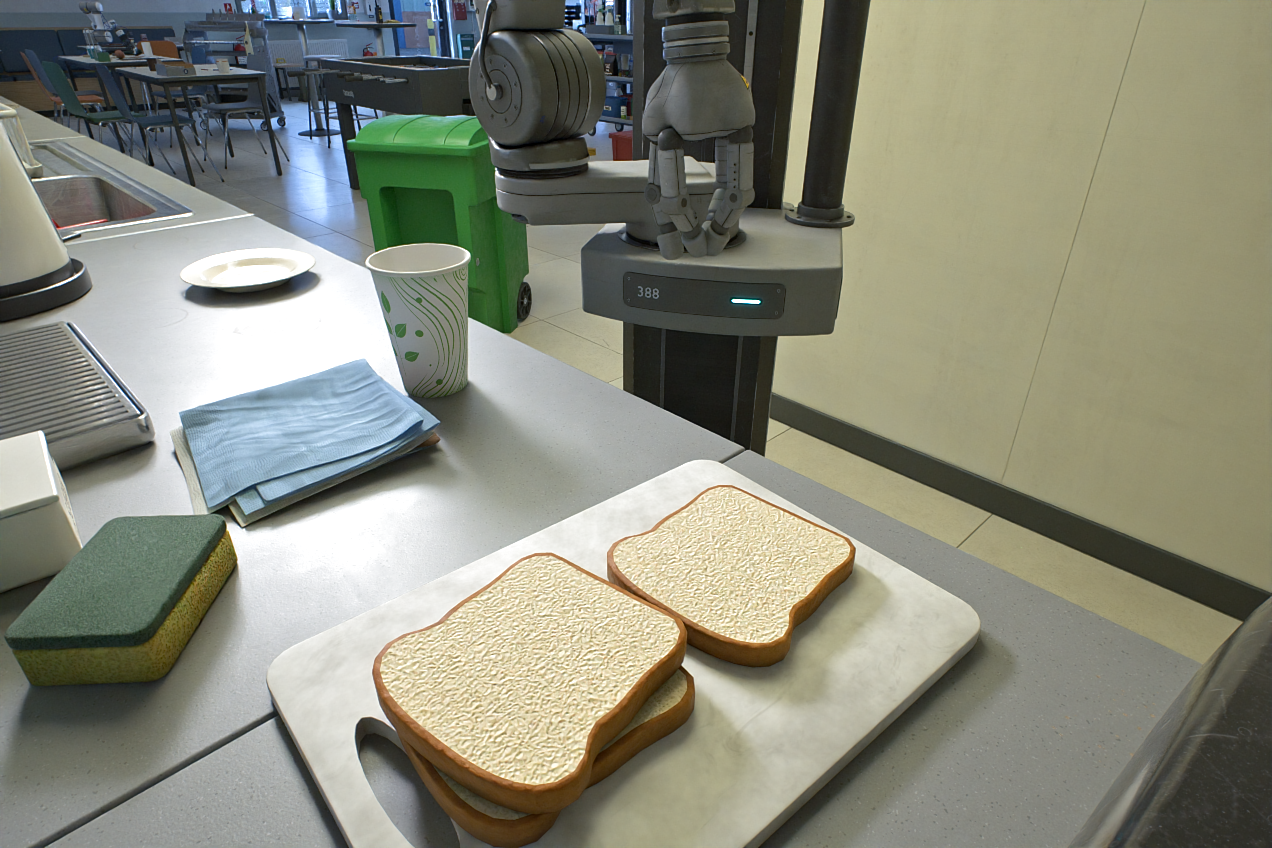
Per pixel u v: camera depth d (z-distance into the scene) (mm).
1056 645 382
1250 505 1605
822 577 390
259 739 330
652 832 283
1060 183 1656
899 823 298
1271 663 121
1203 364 1579
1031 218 1723
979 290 1865
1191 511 1691
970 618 383
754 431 1225
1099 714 345
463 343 612
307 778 314
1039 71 1612
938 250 1905
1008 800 307
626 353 1222
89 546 395
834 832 295
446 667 318
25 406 545
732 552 407
